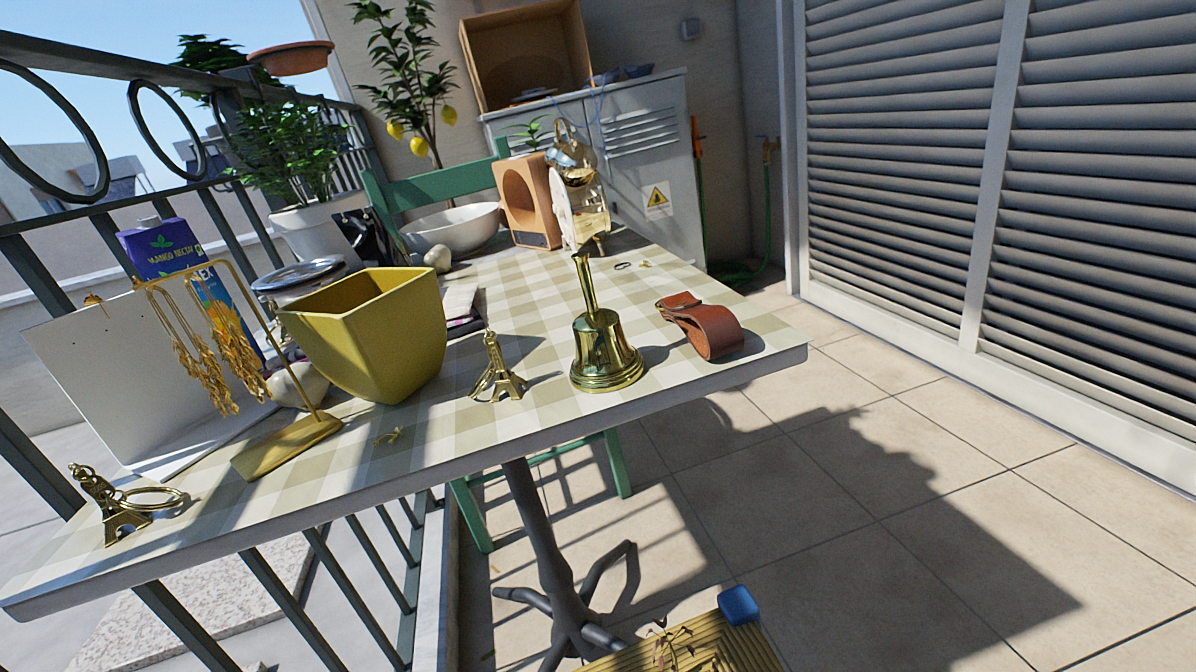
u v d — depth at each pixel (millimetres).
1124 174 896
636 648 461
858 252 1658
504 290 582
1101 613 794
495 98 1964
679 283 485
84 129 487
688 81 2140
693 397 341
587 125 1673
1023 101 1017
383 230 609
